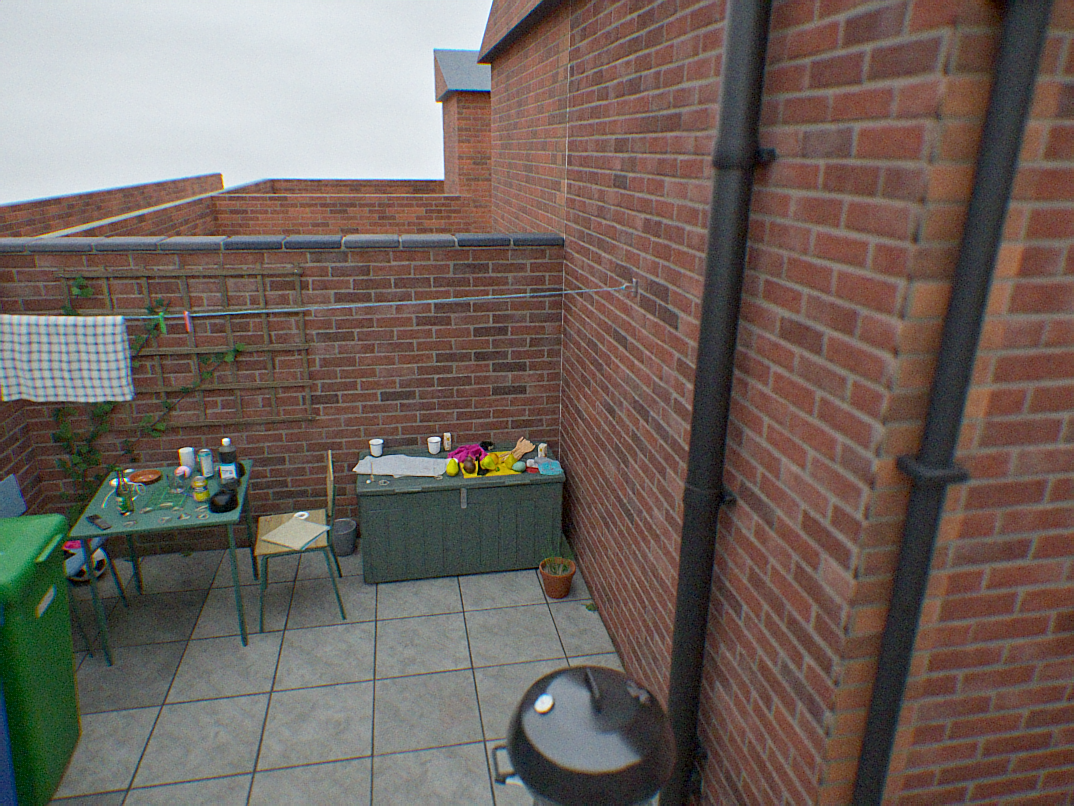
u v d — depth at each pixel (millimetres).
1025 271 1486
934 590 1718
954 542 1682
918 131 1386
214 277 3980
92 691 3321
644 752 1930
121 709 3220
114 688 3341
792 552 1920
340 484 4499
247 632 3732
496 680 3411
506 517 4146
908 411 1542
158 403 4141
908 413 1544
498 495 4096
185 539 4428
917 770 1914
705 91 2298
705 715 2550
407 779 2875
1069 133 1406
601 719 1971
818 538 1790
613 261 3340
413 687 3362
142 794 2799
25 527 2655
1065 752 1995
